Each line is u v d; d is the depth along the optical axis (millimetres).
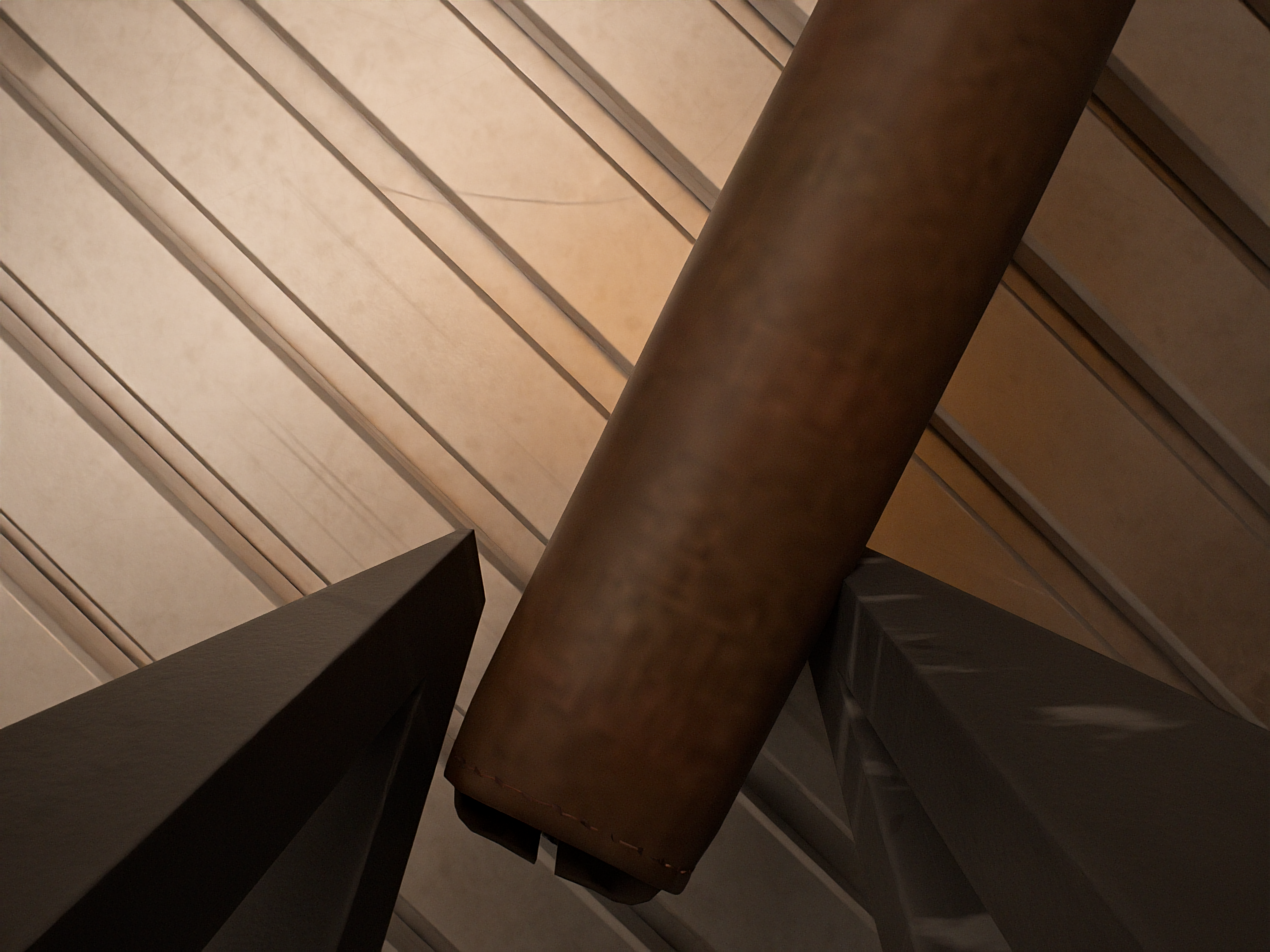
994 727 54
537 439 175
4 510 177
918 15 72
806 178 74
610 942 178
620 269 174
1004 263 79
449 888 178
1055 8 72
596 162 174
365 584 82
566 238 174
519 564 188
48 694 178
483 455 176
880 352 73
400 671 80
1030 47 72
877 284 72
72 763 53
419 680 84
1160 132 176
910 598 74
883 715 70
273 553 189
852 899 179
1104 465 174
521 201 174
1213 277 173
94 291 176
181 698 61
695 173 174
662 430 76
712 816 80
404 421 188
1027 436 174
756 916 178
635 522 75
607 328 174
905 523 175
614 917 179
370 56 173
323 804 78
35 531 177
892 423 75
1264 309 173
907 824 73
